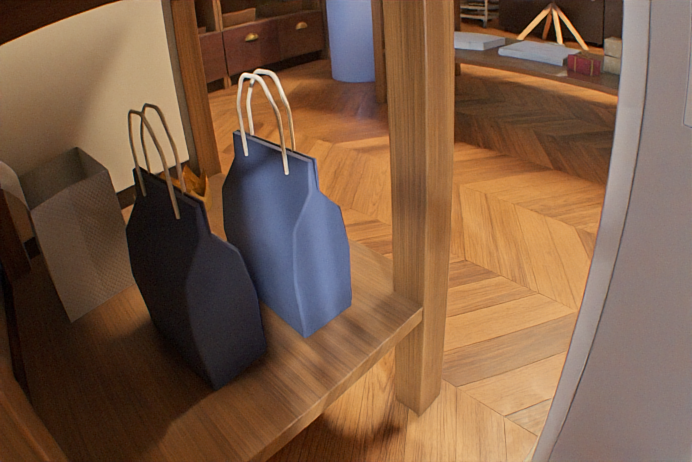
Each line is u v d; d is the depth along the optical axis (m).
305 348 0.491
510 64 1.512
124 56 0.860
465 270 0.921
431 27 0.385
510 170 1.317
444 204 0.492
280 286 0.497
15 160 0.729
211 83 2.604
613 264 0.281
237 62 2.626
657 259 0.250
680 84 0.198
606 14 3.227
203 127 0.886
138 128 0.941
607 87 1.238
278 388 0.444
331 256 0.491
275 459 0.586
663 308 0.256
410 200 0.480
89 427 0.396
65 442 0.375
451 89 0.438
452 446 0.580
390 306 0.539
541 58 1.554
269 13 2.860
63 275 0.527
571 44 3.547
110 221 0.571
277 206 0.470
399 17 0.395
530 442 0.562
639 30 0.207
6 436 0.189
